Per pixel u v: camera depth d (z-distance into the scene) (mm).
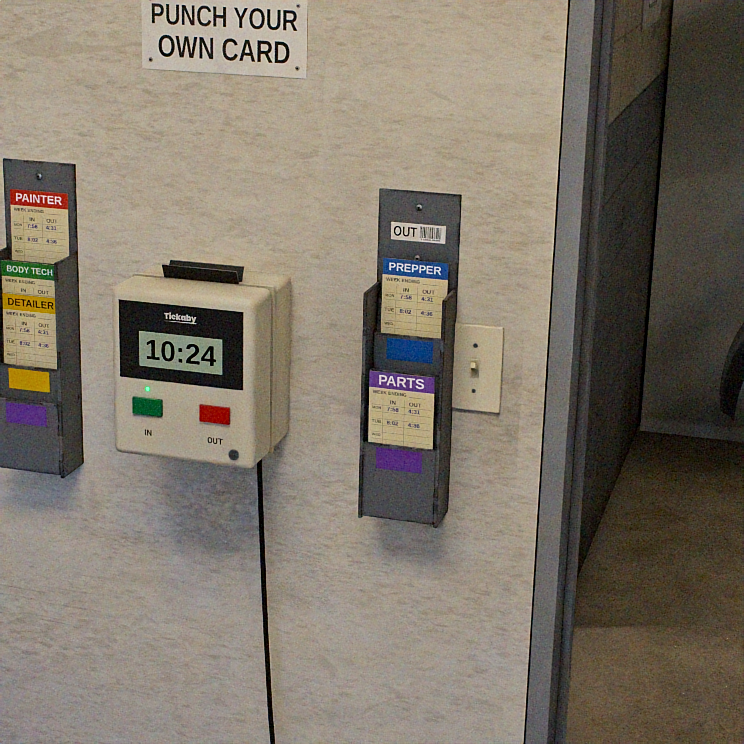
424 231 2058
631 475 5192
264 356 2051
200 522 2270
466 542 2167
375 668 2258
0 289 2216
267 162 2095
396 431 2084
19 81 2159
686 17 5184
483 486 2138
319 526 2220
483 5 1964
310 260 2116
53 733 2440
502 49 1972
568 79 1961
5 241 2231
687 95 5250
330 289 2120
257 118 2082
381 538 2200
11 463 2252
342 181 2075
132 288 2037
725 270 5373
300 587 2255
